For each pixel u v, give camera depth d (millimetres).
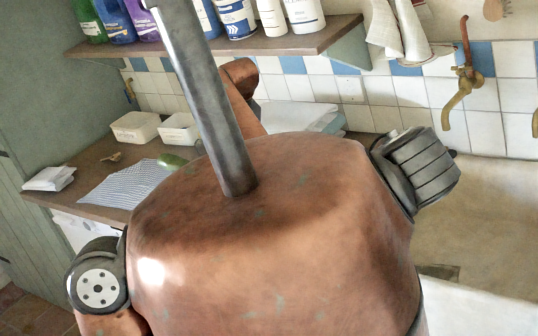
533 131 1416
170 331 828
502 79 1608
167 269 789
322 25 1739
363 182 826
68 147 2566
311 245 758
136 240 856
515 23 1514
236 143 821
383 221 827
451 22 1617
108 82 2670
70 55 2425
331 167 846
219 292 764
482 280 1626
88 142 2632
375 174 858
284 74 2092
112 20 2233
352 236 780
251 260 754
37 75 2434
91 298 912
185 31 745
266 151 946
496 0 1441
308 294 766
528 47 1518
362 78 1894
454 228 1837
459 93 1594
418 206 908
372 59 1827
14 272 3302
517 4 1485
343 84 1940
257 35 1878
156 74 2543
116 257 911
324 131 1836
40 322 3225
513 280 1595
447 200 1893
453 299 1361
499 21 1536
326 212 775
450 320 1409
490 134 1723
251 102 1493
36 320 3251
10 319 3330
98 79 2633
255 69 1437
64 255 2645
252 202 826
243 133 1343
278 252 754
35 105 2442
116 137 2573
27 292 3483
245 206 822
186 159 2130
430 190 893
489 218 1826
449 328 1429
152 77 2573
